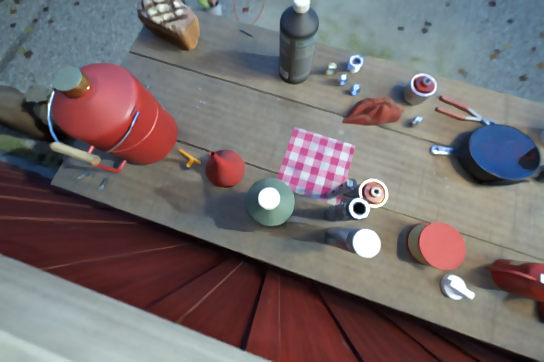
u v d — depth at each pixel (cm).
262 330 32.9
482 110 59.6
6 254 30.8
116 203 54.0
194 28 59.6
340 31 173.5
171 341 20.7
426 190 54.5
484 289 49.2
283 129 58.5
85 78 36.9
